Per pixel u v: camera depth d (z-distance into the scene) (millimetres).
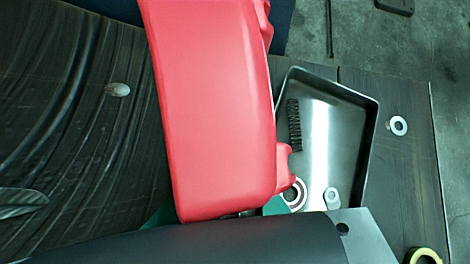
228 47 78
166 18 73
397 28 1712
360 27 1606
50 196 260
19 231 253
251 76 80
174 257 61
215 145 74
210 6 79
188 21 75
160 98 69
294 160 332
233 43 79
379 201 360
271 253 67
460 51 1862
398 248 350
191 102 72
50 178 263
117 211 265
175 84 71
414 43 1727
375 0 1679
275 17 445
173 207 128
